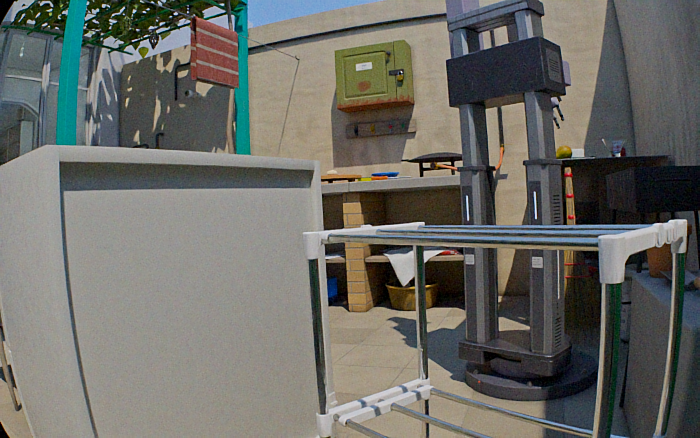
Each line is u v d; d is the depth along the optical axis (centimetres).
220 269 102.4
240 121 369.9
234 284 105.8
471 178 163.6
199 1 345.5
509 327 242.2
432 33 330.4
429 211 338.2
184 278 93.7
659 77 208.3
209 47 255.1
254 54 377.1
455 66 165.4
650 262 115.5
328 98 358.2
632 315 122.7
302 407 124.6
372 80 328.8
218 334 100.9
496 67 153.2
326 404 77.8
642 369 105.2
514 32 163.9
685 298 87.5
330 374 133.4
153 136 414.8
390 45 323.3
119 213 81.0
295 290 124.4
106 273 78.2
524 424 131.6
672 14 162.6
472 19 158.2
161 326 88.0
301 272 126.9
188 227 95.1
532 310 148.9
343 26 351.6
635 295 119.2
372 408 79.9
